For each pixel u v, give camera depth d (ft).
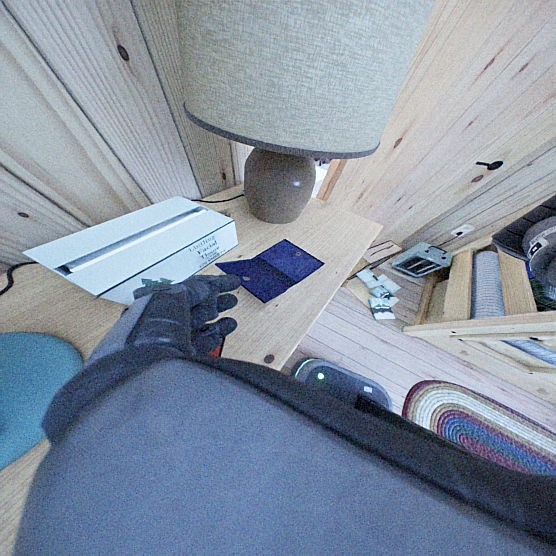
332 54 0.455
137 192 1.086
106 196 0.980
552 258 0.412
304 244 1.280
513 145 2.670
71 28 0.587
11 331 0.697
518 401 3.522
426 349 3.884
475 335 2.822
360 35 0.438
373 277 4.323
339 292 4.444
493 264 3.766
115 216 1.085
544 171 2.978
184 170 1.216
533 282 3.024
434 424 3.042
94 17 0.604
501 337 2.504
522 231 0.595
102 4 0.599
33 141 0.681
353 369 3.389
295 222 1.422
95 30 0.621
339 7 0.397
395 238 5.002
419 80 2.477
